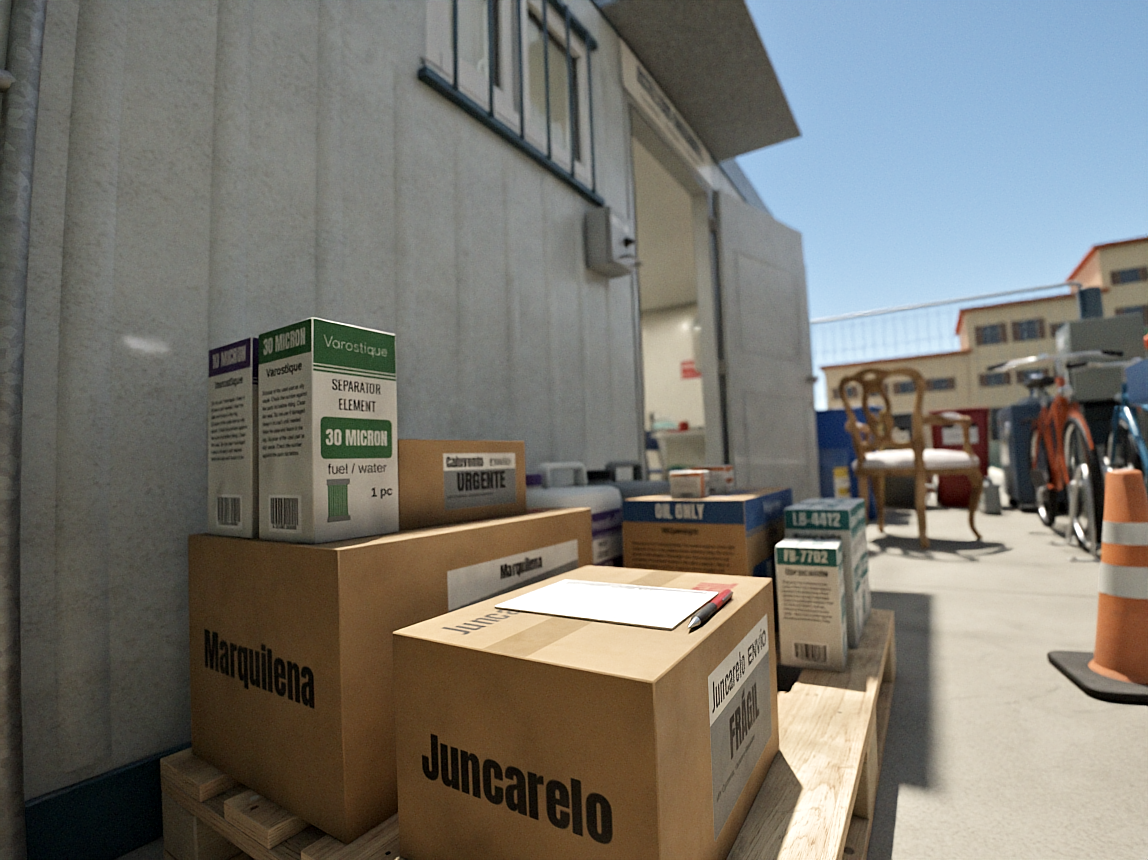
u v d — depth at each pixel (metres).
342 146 1.119
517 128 1.641
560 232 1.799
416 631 0.540
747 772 0.578
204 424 0.872
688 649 0.460
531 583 0.826
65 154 0.735
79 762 0.701
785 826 0.551
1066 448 2.823
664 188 3.644
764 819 0.564
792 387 3.497
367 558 0.591
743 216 3.255
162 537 0.812
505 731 0.464
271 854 0.566
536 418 1.625
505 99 1.628
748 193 3.890
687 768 0.439
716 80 2.567
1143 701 1.037
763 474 3.193
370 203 1.172
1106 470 2.363
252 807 0.611
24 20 0.624
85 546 0.727
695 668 0.466
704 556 1.070
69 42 0.742
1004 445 4.814
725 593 0.609
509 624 0.554
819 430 4.425
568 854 0.428
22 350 0.619
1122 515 1.143
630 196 2.252
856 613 1.077
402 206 1.237
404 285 1.229
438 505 0.773
